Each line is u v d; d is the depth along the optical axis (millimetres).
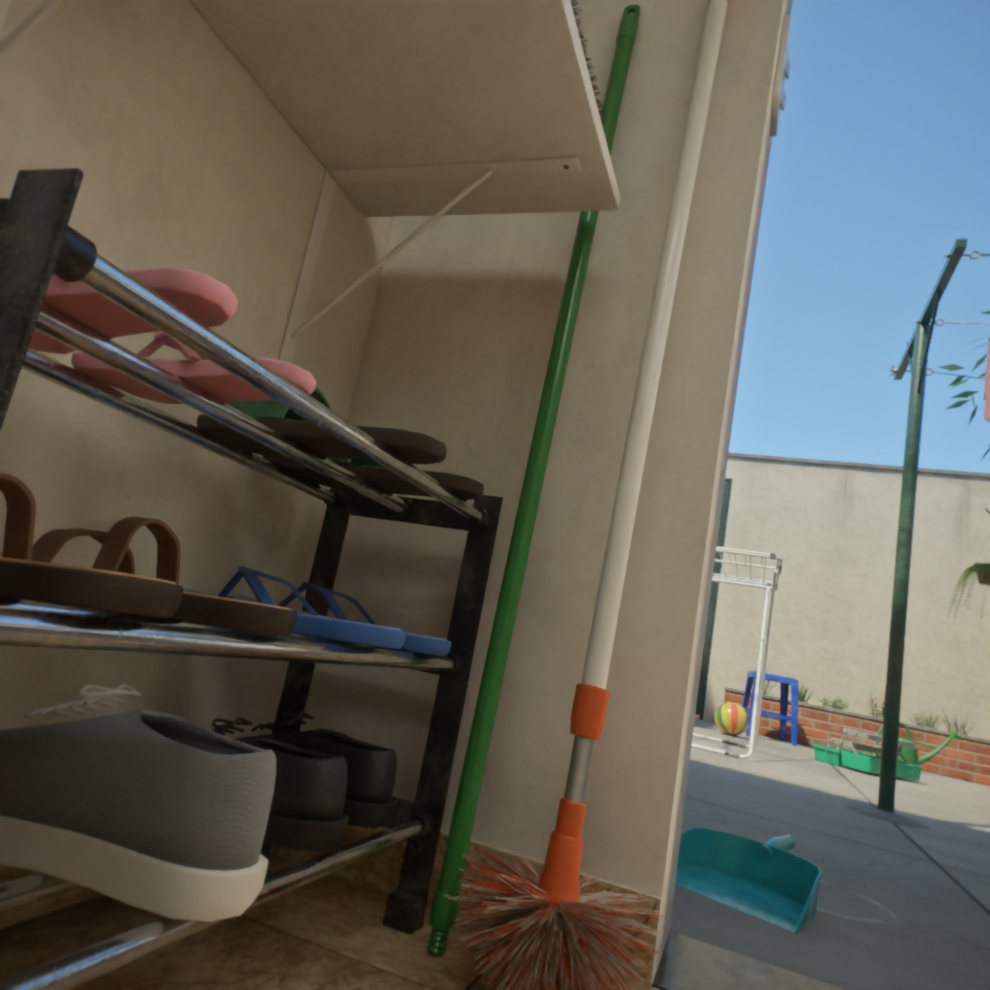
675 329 925
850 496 6251
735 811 1917
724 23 1009
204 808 466
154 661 766
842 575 6122
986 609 5755
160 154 708
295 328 915
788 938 996
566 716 852
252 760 481
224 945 673
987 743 5178
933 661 5779
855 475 6279
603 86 1047
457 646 847
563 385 955
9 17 572
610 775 821
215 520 825
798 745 5297
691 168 908
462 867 748
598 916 630
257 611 487
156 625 416
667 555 860
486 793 860
